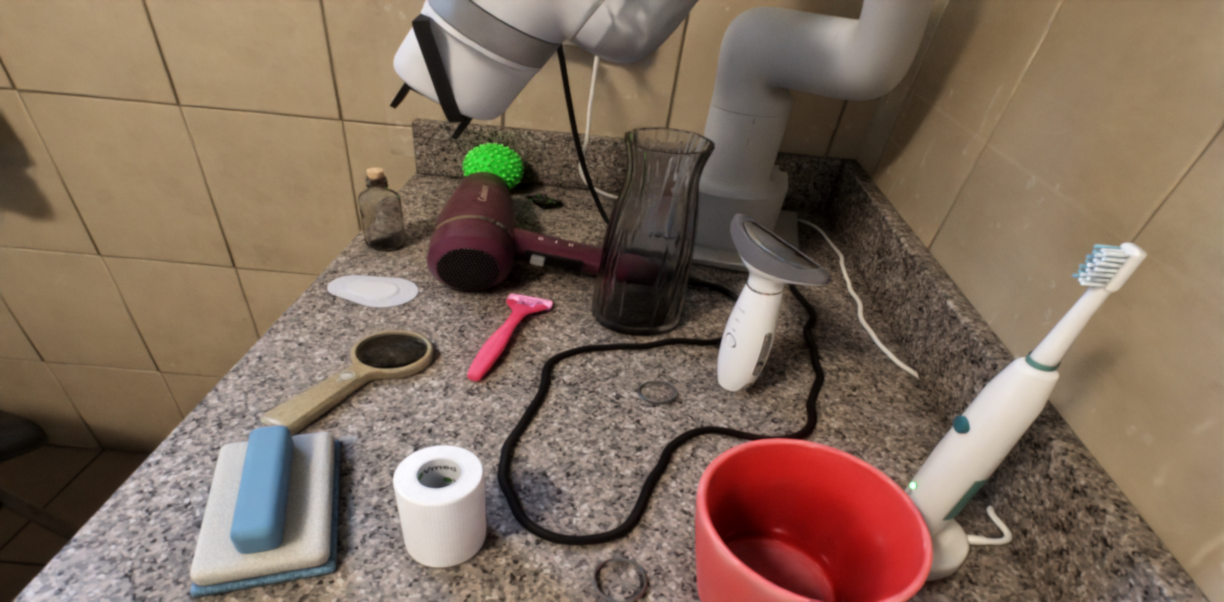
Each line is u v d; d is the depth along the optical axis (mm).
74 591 336
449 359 529
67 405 1273
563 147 831
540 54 382
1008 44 529
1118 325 376
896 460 470
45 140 886
